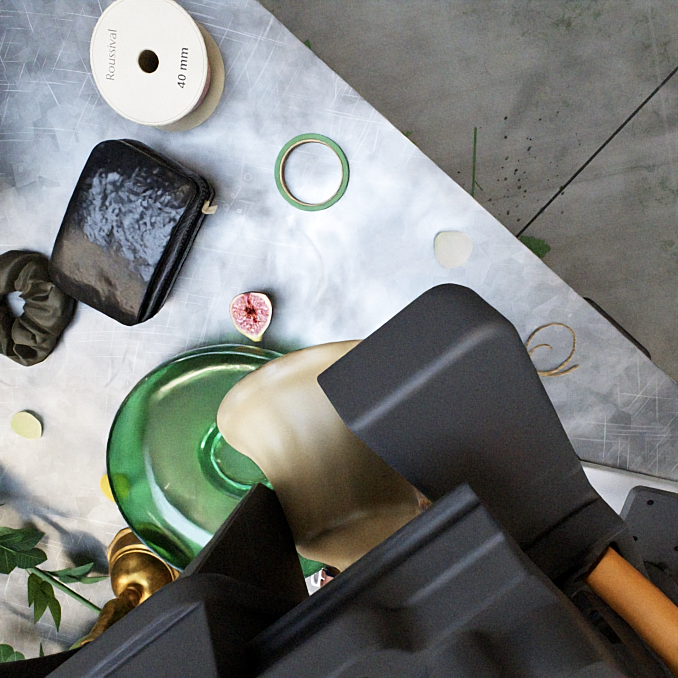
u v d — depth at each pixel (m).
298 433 0.165
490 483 0.069
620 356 0.446
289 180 0.429
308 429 0.164
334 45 1.209
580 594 0.071
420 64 1.205
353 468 0.159
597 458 0.473
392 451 0.056
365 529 0.154
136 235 0.377
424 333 0.054
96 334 0.482
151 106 0.380
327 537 0.154
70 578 0.544
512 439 0.065
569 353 0.449
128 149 0.372
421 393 0.052
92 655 0.051
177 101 0.378
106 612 0.465
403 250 0.437
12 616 0.586
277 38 0.400
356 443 0.162
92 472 0.524
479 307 0.054
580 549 0.079
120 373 0.491
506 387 0.057
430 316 0.055
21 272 0.448
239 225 0.443
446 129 1.239
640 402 0.455
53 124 0.433
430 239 0.432
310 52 0.401
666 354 1.342
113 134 0.431
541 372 0.451
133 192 0.372
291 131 0.418
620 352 0.445
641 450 0.468
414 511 0.163
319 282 0.450
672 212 1.246
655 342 1.335
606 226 1.268
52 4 0.407
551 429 0.067
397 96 1.228
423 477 0.062
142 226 0.376
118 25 0.367
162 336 0.477
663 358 1.345
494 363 0.054
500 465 0.067
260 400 0.168
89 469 0.523
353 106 0.409
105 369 0.491
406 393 0.052
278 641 0.050
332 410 0.165
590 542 0.079
